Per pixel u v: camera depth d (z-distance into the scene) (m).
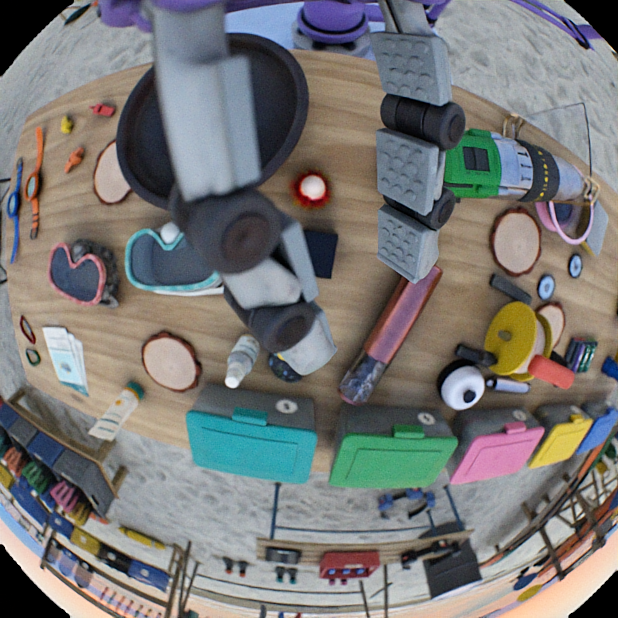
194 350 0.456
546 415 0.516
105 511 1.188
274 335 0.058
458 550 1.182
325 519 1.743
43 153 0.316
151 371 0.465
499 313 0.413
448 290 0.430
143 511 1.840
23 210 0.352
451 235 0.402
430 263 0.088
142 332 0.447
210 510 1.732
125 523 2.012
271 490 1.612
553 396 0.516
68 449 1.227
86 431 1.509
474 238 0.403
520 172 0.163
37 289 0.414
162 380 0.471
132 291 0.423
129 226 0.388
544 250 0.406
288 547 1.177
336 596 2.671
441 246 0.407
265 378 0.475
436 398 0.496
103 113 0.302
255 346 0.420
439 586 1.309
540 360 0.265
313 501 1.655
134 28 0.677
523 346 0.337
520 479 1.742
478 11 0.667
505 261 0.407
